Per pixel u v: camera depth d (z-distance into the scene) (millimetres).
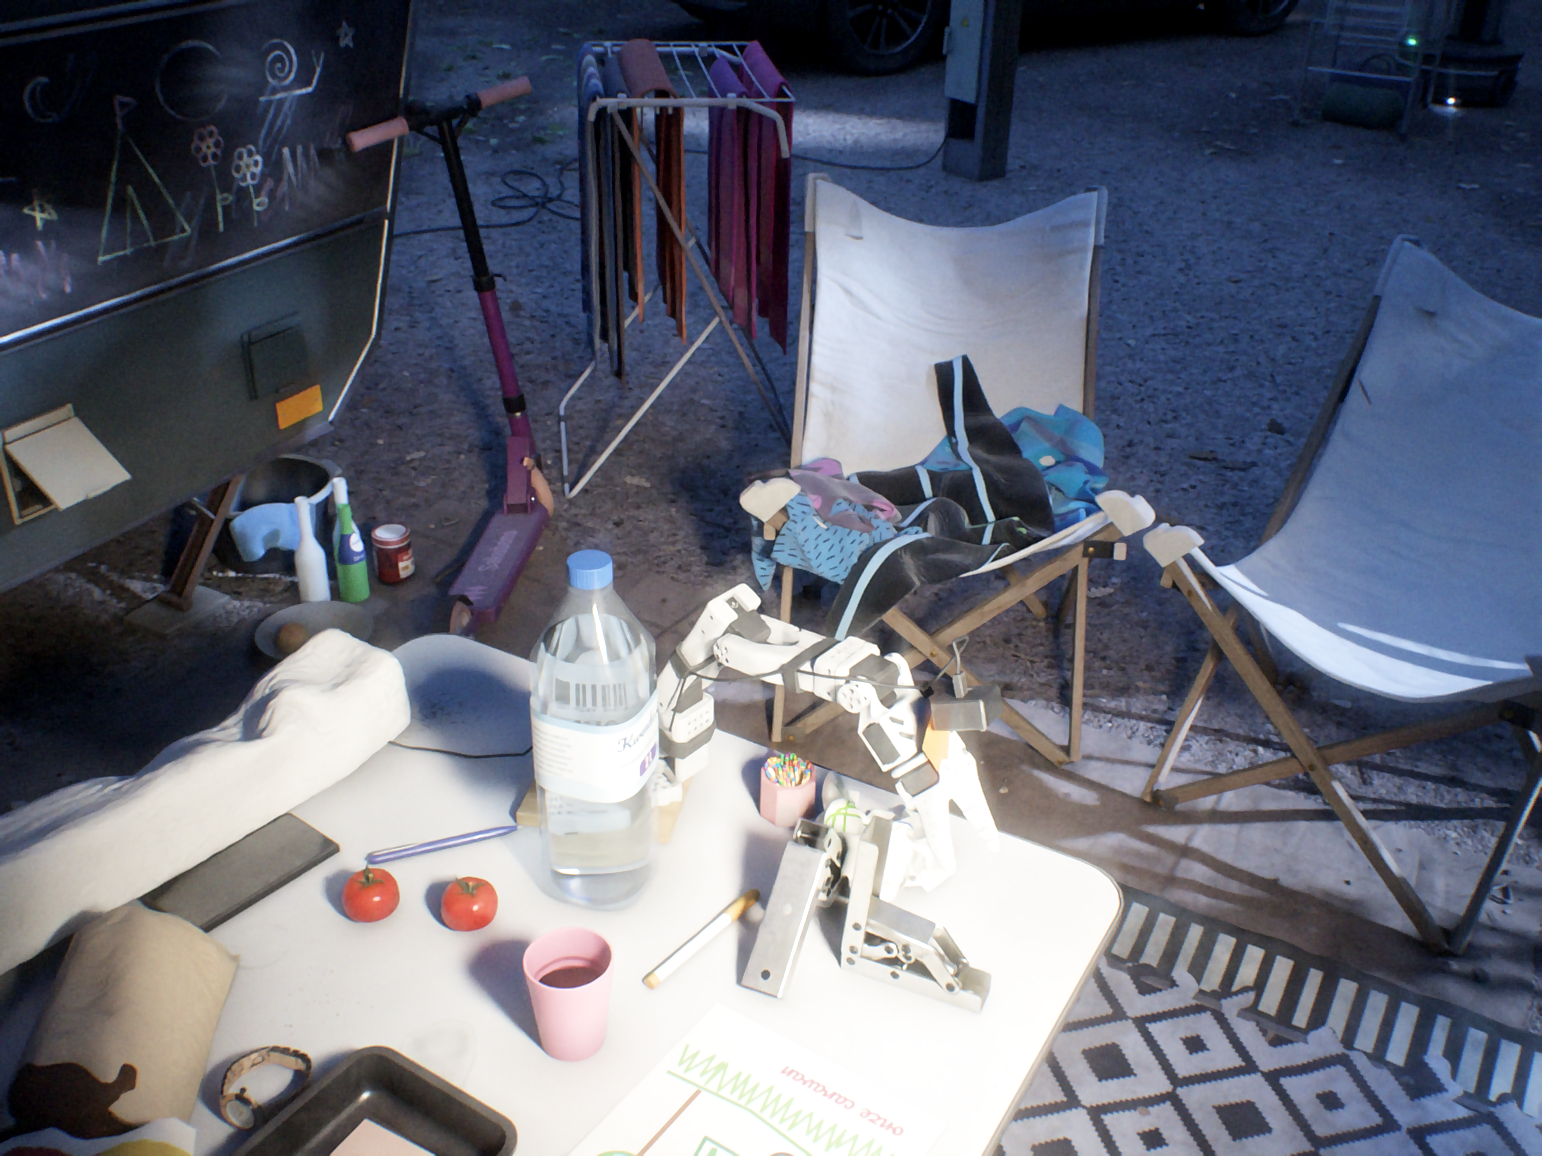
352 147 2795
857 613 2430
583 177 3391
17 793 2518
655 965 1251
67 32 2297
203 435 2747
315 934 1273
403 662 1640
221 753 1322
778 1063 1162
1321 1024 2127
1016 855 1384
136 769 2580
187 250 2609
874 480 2693
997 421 2730
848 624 2443
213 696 2776
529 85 2944
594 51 3538
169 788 1276
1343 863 2439
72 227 2397
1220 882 2394
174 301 2612
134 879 1266
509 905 1309
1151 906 2295
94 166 2404
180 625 2961
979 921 1307
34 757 2605
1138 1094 2013
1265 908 2344
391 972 1236
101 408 2534
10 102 2250
